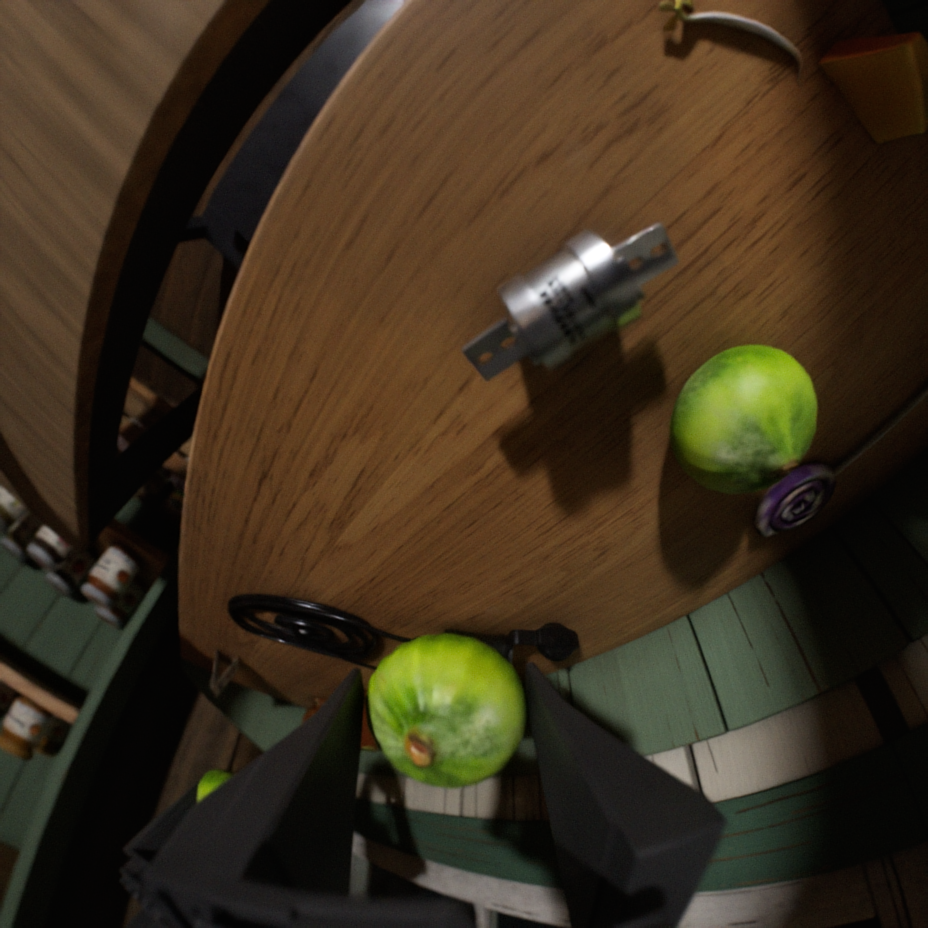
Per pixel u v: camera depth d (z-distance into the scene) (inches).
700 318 4.12
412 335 4.35
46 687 10.78
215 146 3.62
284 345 4.35
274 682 15.46
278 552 7.33
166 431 13.56
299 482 5.93
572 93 2.59
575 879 2.07
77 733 9.15
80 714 9.94
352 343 4.39
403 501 6.19
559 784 2.79
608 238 3.59
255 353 4.40
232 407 4.93
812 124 2.34
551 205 3.39
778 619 7.14
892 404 4.74
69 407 4.71
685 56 2.17
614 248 3.19
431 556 7.19
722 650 7.92
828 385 4.61
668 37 2.06
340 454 5.54
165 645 23.02
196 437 5.29
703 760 6.67
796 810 4.09
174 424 14.10
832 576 6.49
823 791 3.95
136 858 2.86
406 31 2.14
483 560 7.26
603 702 9.78
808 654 6.00
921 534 4.92
